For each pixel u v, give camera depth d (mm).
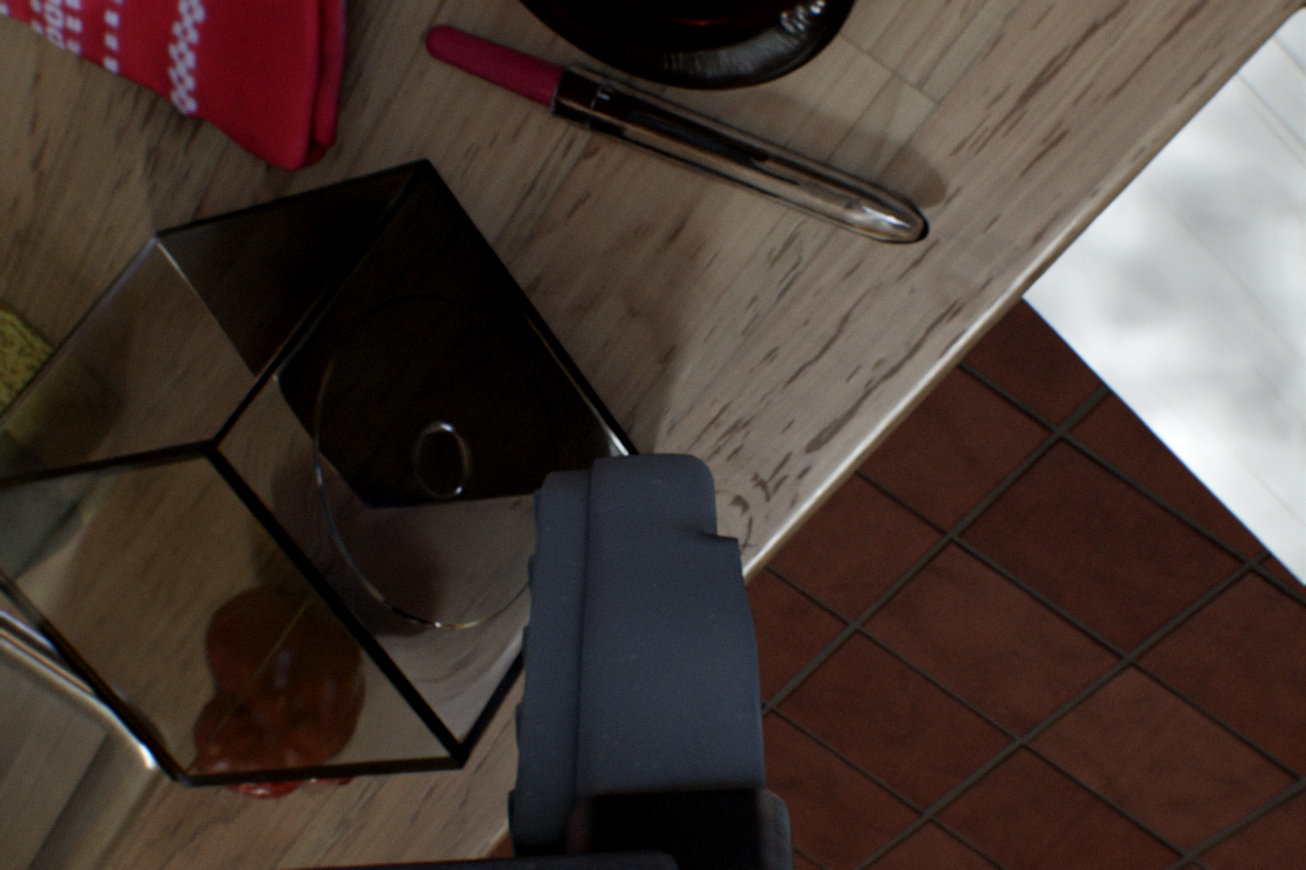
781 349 476
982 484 1892
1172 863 2106
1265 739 1952
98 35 465
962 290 446
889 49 417
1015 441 1846
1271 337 563
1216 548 1836
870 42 417
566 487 173
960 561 1961
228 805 688
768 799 138
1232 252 552
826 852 2311
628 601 158
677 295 478
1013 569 1942
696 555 163
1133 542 1867
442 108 470
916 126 425
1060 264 574
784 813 139
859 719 2154
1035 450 1849
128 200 528
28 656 670
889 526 1968
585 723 147
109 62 467
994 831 2179
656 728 146
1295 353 563
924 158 429
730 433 498
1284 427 579
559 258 484
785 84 431
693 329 482
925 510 1938
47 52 507
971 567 1961
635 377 499
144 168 519
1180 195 547
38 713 692
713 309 476
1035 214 427
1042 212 426
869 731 2159
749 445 498
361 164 490
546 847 140
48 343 574
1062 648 1980
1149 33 393
